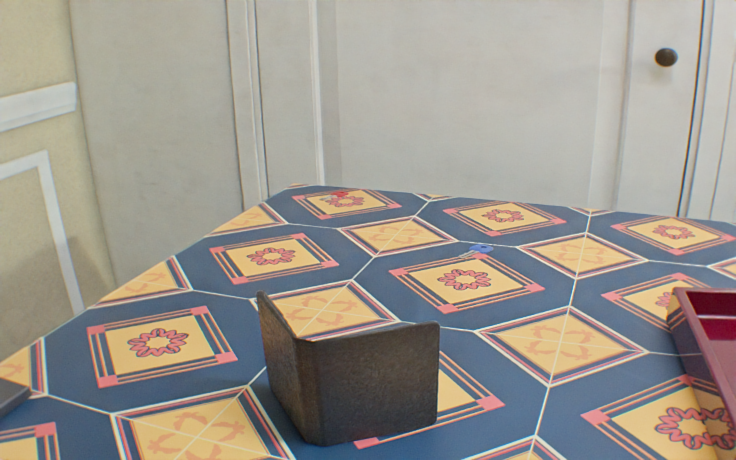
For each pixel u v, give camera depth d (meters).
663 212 1.067
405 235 0.841
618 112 1.027
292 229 0.864
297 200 0.980
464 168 1.139
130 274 1.477
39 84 1.191
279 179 1.253
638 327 0.606
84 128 1.337
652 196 1.062
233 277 0.723
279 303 0.664
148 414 0.481
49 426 0.458
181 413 0.484
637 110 1.009
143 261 1.447
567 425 0.468
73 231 1.350
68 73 1.261
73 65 1.270
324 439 0.445
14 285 1.201
